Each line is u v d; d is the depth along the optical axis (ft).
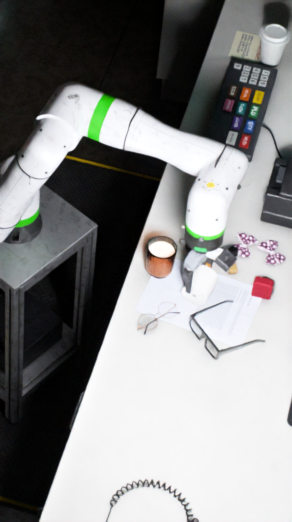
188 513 10.099
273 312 11.454
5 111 17.231
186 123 12.977
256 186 12.455
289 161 12.091
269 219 12.099
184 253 11.849
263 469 10.395
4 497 13.419
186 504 10.082
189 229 10.830
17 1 18.749
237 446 10.524
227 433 10.600
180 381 10.914
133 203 16.214
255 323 11.362
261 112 13.009
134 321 11.306
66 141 10.863
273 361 11.102
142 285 11.576
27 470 13.628
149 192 16.353
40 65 17.868
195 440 10.540
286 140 12.893
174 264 11.753
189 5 16.315
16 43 18.143
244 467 10.398
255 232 12.065
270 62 13.552
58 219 12.811
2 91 17.483
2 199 11.299
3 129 17.006
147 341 11.171
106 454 10.409
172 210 12.191
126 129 10.983
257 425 10.667
